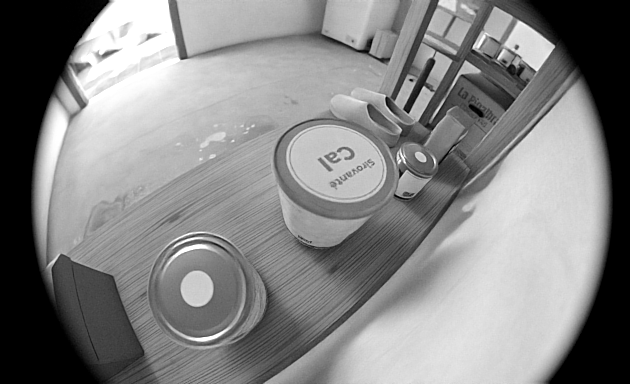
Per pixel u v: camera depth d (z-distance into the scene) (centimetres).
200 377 24.3
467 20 92.3
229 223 41.2
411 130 64.0
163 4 146.8
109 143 71.2
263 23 146.2
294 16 157.3
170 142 77.0
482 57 52.5
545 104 40.2
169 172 69.1
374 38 150.7
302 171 27.4
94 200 55.2
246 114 92.4
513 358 7.3
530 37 75.4
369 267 41.1
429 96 141.2
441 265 35.2
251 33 148.2
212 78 109.2
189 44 119.3
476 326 13.4
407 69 68.4
